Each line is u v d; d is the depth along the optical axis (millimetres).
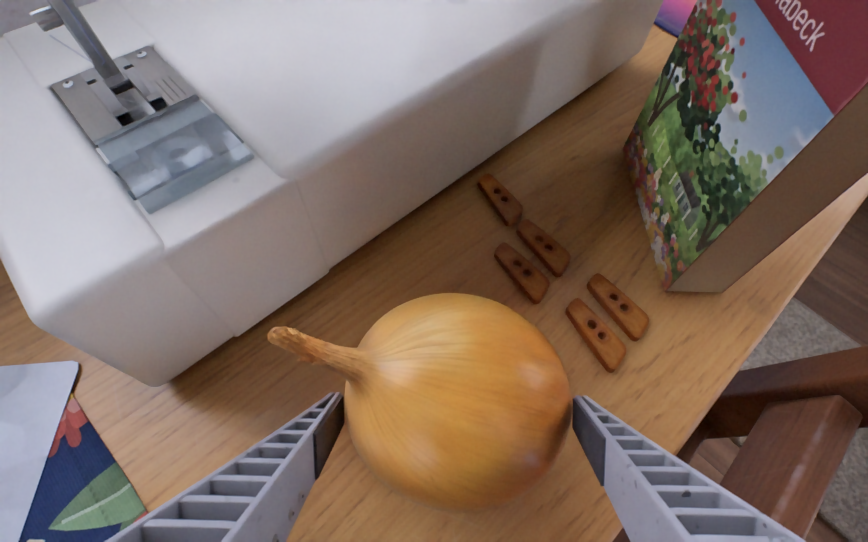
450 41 218
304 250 208
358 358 141
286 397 210
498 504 146
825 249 258
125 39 217
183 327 184
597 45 281
